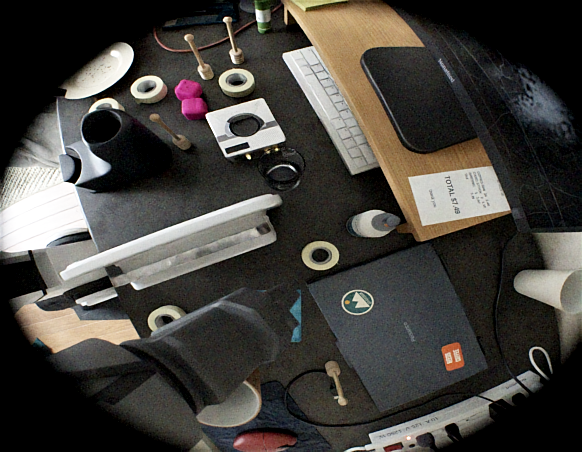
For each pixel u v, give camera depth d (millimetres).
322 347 411
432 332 400
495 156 268
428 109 321
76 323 1089
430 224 331
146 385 94
